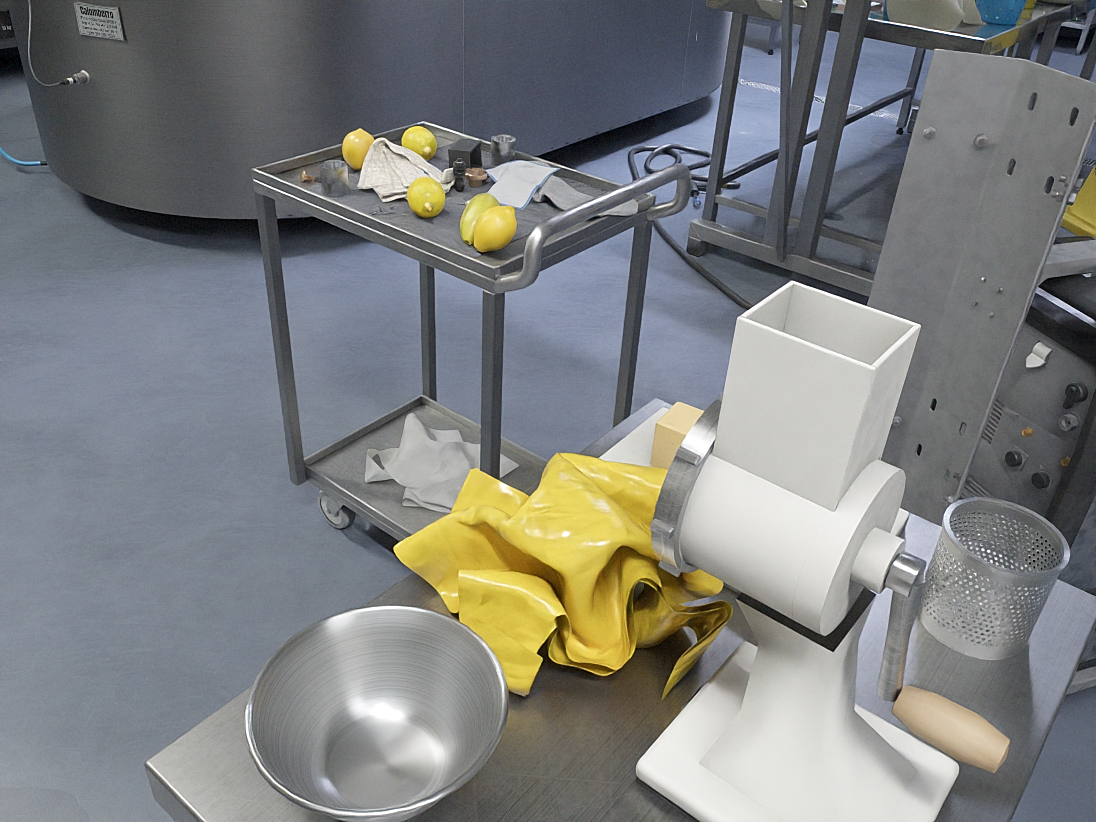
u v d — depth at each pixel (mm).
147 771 609
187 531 2058
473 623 656
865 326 488
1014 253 1240
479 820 586
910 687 533
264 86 2932
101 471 2217
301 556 2010
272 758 559
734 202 3405
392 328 2863
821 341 508
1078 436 1356
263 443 2341
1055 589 788
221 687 1713
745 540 499
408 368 2673
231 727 634
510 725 647
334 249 3319
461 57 3295
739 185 4028
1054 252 1295
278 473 2244
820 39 2841
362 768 611
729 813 577
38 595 1879
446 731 629
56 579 1918
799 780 569
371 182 1625
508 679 657
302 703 614
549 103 3774
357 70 3017
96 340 2717
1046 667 715
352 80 3025
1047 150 1169
